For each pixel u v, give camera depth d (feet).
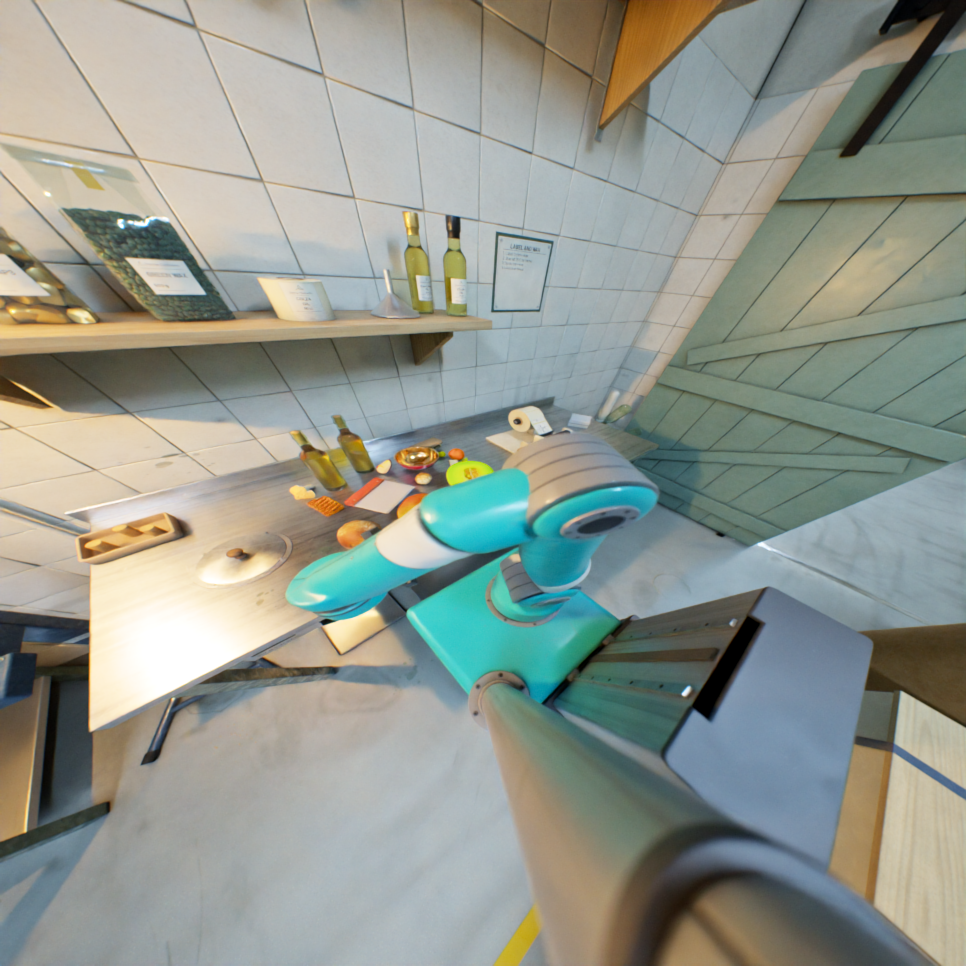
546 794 0.276
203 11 1.161
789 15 2.473
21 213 1.254
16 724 2.590
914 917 1.404
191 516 2.353
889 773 1.829
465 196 2.115
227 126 1.376
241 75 1.303
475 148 1.947
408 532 0.623
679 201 3.299
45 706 2.732
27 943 2.077
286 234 1.753
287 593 0.833
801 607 0.866
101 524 2.224
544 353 3.937
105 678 1.461
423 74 1.592
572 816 0.225
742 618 0.847
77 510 2.111
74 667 3.146
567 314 3.629
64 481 2.021
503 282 2.790
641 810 0.196
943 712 2.571
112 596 1.791
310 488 2.665
